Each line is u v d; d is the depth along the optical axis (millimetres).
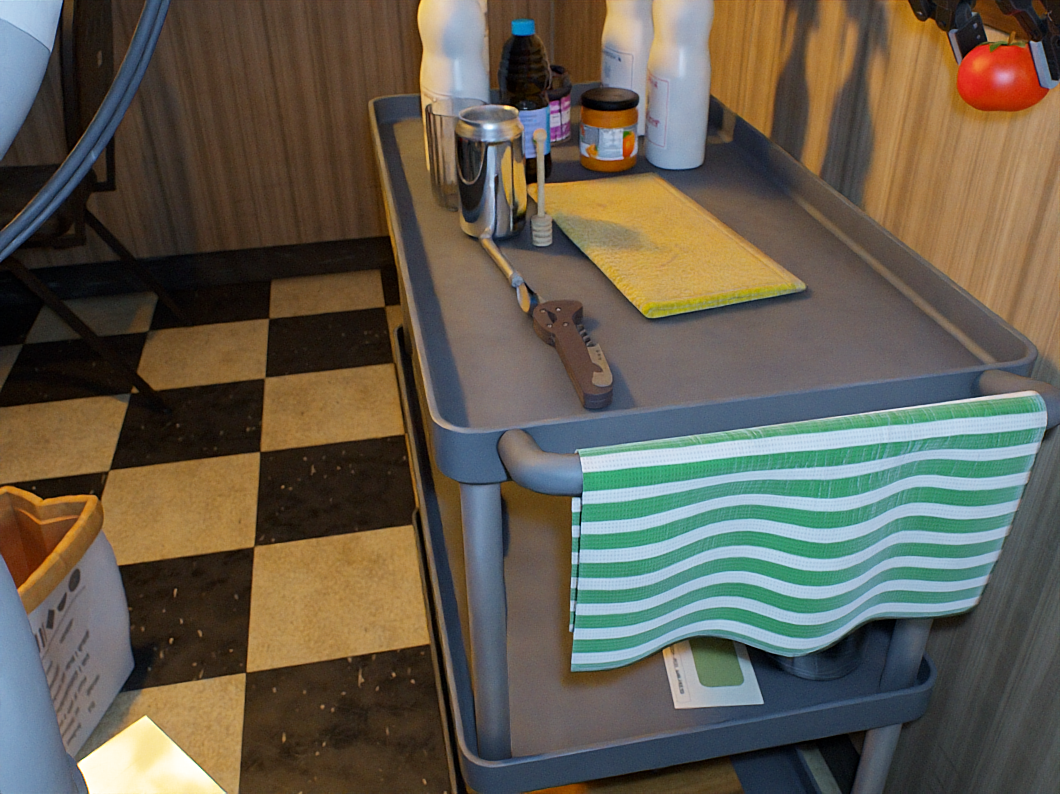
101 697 1463
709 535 577
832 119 1135
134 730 700
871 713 842
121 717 1464
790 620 605
